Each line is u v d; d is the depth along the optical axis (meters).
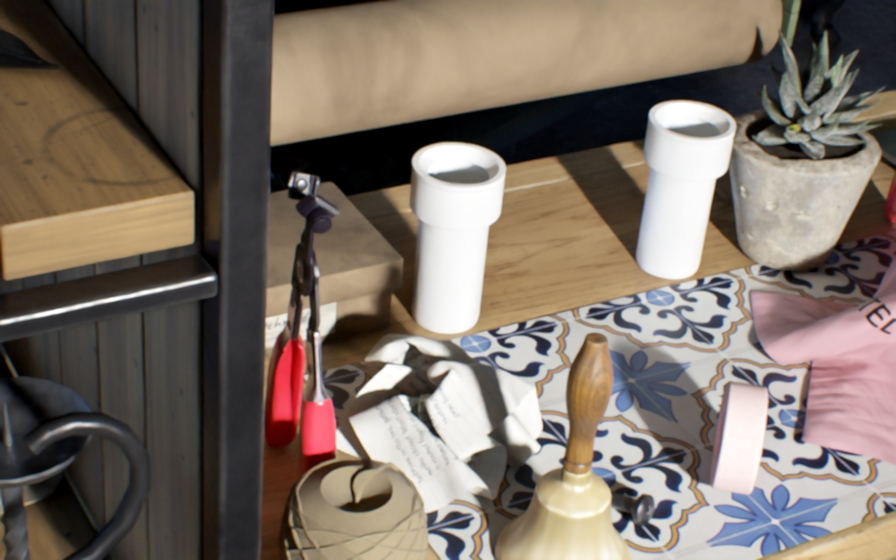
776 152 1.239
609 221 1.327
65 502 0.984
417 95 1.153
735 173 1.256
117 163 0.690
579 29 1.203
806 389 1.145
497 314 1.197
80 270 0.878
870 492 1.053
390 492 0.896
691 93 3.659
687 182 1.212
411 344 1.074
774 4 1.284
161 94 0.694
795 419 1.114
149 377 0.799
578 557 0.940
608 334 1.183
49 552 0.946
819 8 3.890
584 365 0.892
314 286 0.913
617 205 1.350
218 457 0.729
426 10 1.159
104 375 0.877
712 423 1.102
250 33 0.622
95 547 0.729
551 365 1.144
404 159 3.285
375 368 1.078
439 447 1.004
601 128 3.474
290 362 1.007
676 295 1.236
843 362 1.167
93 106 0.732
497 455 1.030
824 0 3.906
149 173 0.685
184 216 0.679
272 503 0.999
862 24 4.083
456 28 1.159
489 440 1.021
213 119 0.645
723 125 1.219
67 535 0.960
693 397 1.126
